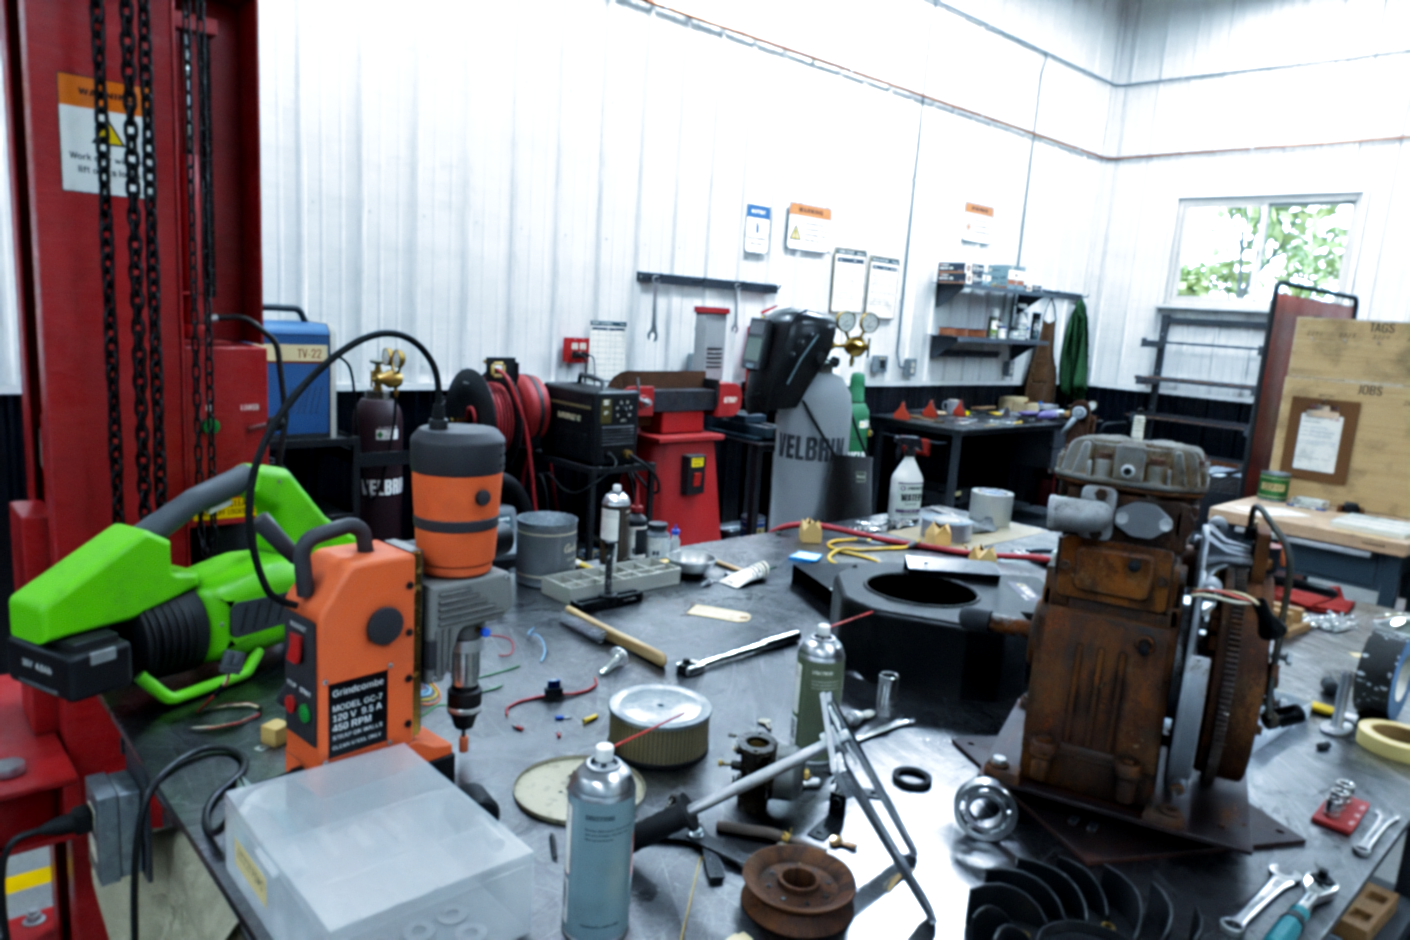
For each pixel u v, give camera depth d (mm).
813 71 5165
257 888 887
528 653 1597
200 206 1891
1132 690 1109
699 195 4793
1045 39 6682
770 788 1119
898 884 1014
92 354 1747
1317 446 3689
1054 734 1157
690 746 1240
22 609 1183
